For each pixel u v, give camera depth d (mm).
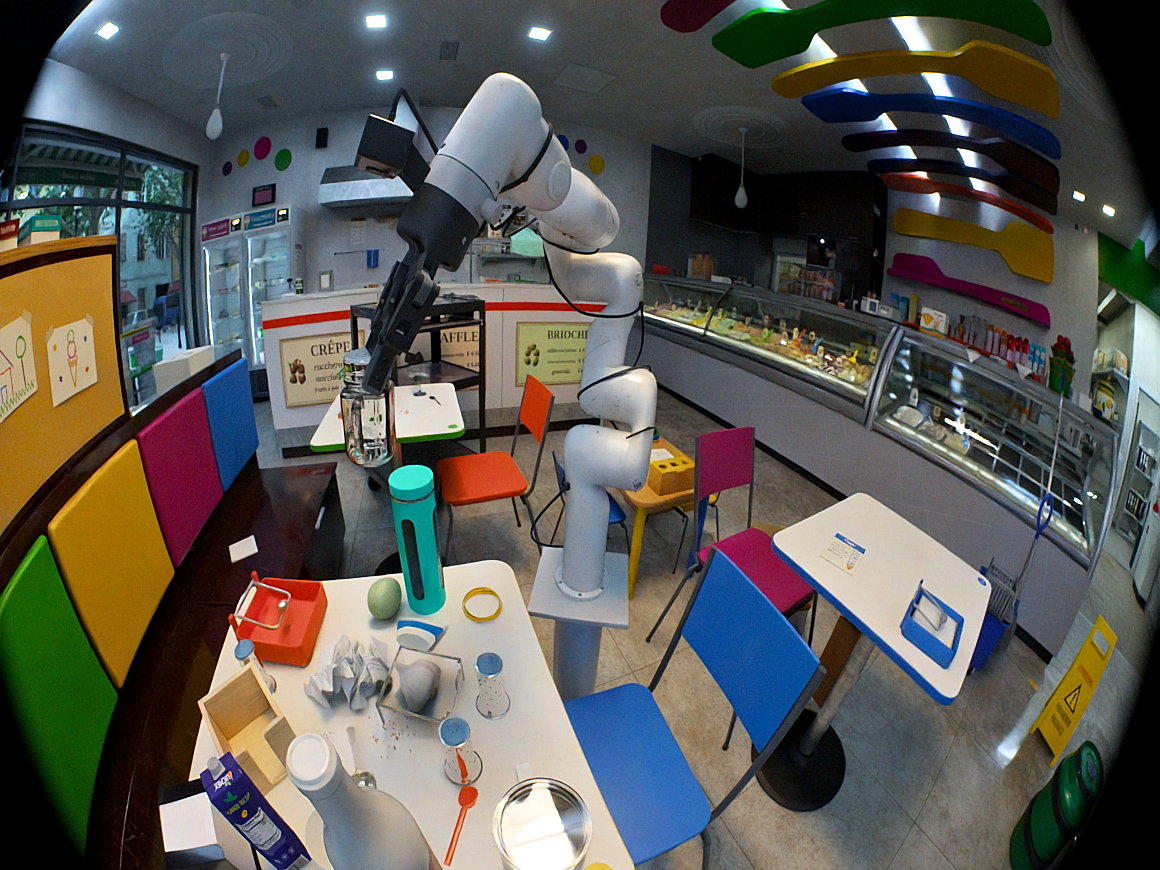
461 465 1775
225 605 812
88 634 241
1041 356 1861
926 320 2015
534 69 3244
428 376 2221
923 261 3508
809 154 4054
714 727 1140
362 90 3169
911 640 503
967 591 577
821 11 1356
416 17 2100
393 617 583
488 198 328
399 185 3718
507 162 326
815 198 4679
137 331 1686
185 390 878
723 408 3839
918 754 786
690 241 6115
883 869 486
